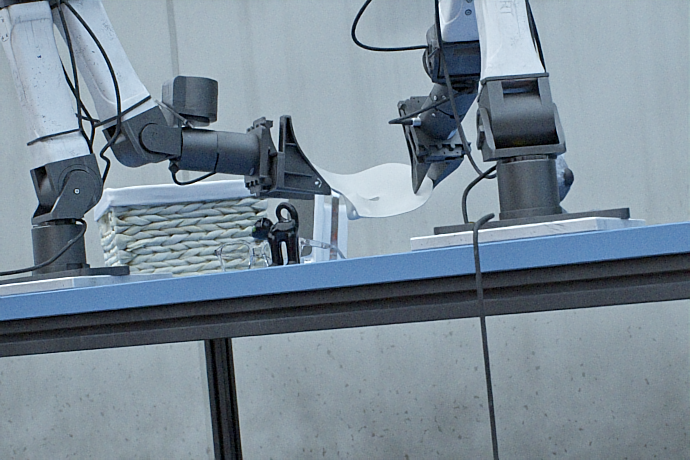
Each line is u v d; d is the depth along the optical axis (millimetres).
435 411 2933
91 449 3373
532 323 2831
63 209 1507
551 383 2813
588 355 2776
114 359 3336
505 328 2858
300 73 3073
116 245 1747
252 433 3159
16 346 1446
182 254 1779
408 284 1243
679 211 2684
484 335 1153
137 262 1756
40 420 3446
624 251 1144
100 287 1384
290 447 3111
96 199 1541
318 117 3057
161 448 3275
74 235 1525
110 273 1477
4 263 3495
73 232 1524
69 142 1529
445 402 2921
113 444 3342
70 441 3403
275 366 3123
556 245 1170
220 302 1333
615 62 2736
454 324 2911
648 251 1135
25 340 1453
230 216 1807
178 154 1605
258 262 1819
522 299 1195
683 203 2680
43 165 1535
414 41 2943
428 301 1245
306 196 1759
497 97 1287
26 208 3455
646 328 2721
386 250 2983
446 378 2921
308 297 1290
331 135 3043
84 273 1453
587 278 1169
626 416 2744
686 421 2686
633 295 1151
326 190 1696
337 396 3047
